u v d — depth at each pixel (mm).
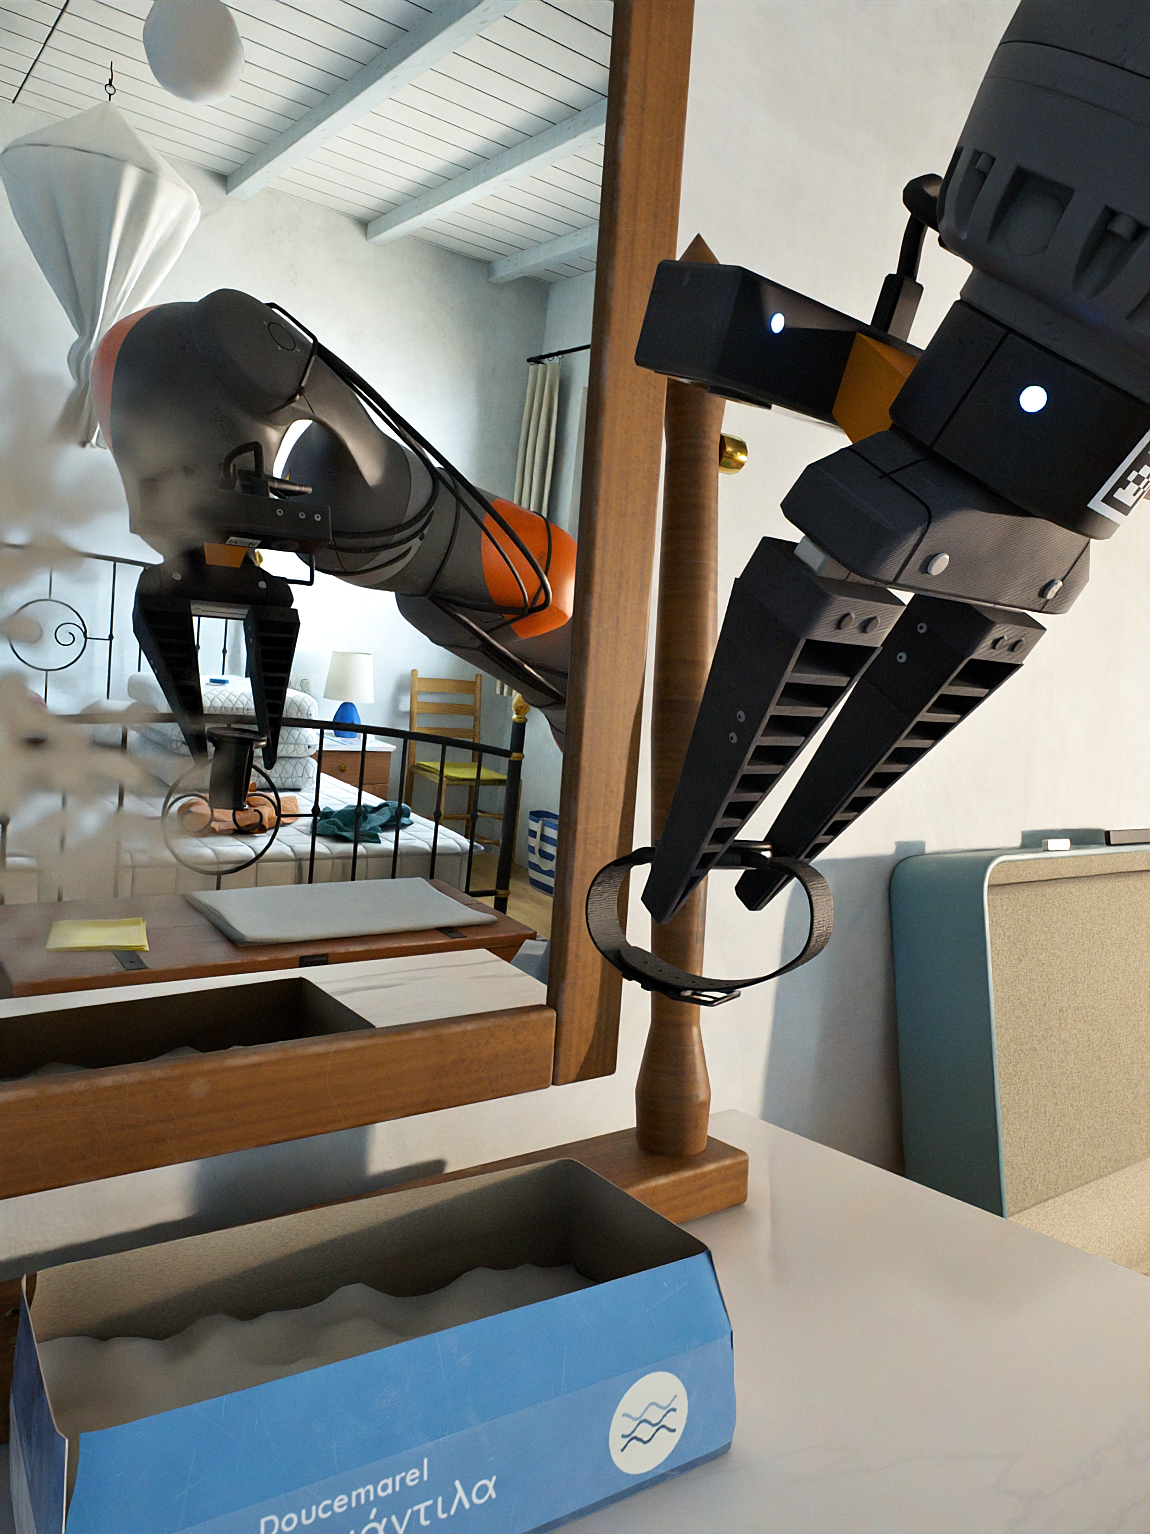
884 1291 521
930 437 249
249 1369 377
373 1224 438
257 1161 584
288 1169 595
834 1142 869
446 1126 654
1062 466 237
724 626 272
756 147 778
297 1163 598
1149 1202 1090
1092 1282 535
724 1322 396
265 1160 587
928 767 926
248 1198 582
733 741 278
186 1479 295
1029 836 1023
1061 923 990
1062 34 206
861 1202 623
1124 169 200
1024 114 213
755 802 300
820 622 249
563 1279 472
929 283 903
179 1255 396
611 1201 461
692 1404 386
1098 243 209
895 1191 640
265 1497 303
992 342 237
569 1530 357
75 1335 382
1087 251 209
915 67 882
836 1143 871
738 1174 607
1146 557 1136
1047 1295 521
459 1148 660
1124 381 227
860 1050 885
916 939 868
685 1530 358
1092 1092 1000
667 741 602
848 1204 619
